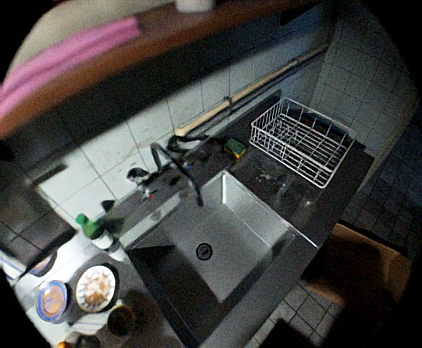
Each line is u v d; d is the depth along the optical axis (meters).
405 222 1.515
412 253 1.341
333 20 1.088
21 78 0.235
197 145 0.878
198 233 0.999
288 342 1.133
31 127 0.415
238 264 0.897
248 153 0.953
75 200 0.608
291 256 0.656
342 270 1.355
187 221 0.930
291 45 0.977
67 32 0.370
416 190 1.689
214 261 0.912
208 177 0.881
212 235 0.988
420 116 2.398
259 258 0.906
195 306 0.804
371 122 1.335
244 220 1.014
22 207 0.488
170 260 0.927
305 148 0.946
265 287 0.605
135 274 0.652
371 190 1.745
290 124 1.062
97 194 0.658
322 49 1.175
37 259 0.605
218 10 0.386
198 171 0.905
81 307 0.571
